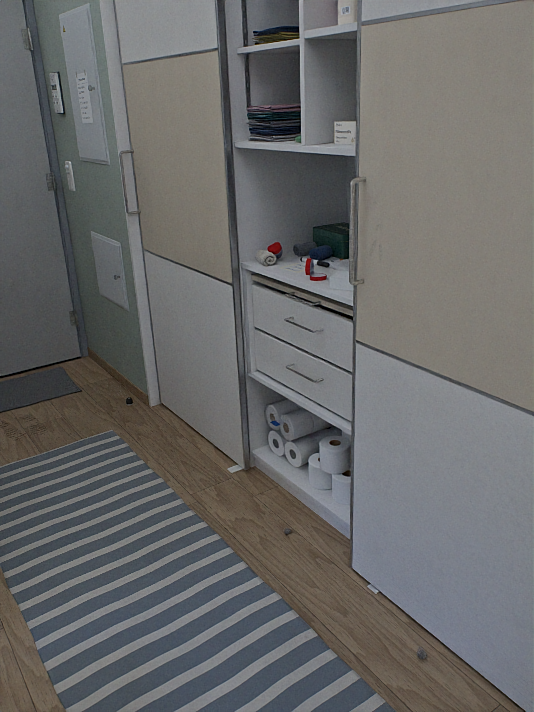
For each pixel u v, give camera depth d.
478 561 1.556
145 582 2.027
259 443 2.627
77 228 3.467
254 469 2.627
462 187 1.321
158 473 2.627
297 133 2.109
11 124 3.253
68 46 2.884
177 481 2.567
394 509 1.782
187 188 2.410
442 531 1.638
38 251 3.520
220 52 2.003
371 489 1.848
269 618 1.867
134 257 2.911
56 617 1.903
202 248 2.431
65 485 2.561
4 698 1.656
